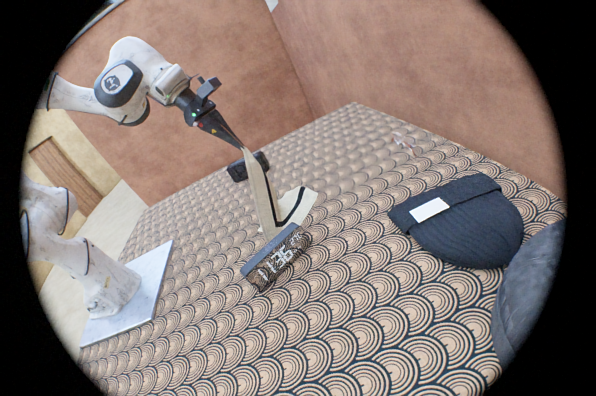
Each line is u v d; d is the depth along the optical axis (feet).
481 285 1.136
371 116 3.241
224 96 10.006
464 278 1.206
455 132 2.664
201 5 8.051
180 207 3.569
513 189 1.459
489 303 1.054
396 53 2.973
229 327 1.594
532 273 0.684
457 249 1.231
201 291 1.982
